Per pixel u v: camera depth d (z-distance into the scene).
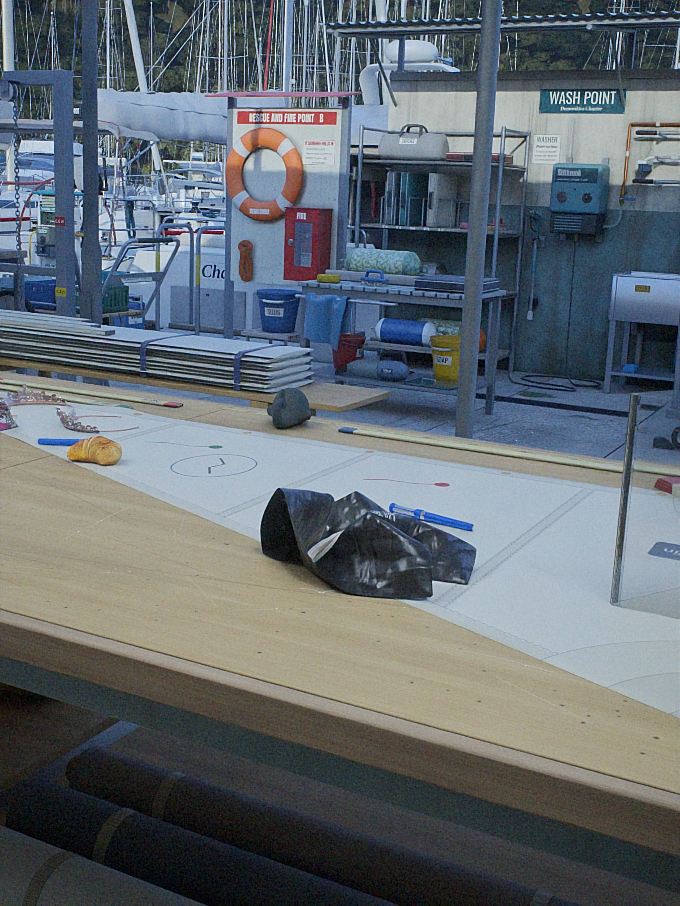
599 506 1.757
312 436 2.175
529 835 1.052
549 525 1.644
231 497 1.723
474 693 1.078
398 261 6.614
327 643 1.183
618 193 7.846
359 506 1.507
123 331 4.027
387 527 1.358
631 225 7.844
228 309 9.480
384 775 1.116
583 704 1.064
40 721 2.226
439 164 7.888
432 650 1.176
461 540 1.437
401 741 1.000
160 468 1.881
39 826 1.727
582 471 1.982
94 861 1.676
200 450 2.020
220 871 1.595
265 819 1.749
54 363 4.039
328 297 6.412
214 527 1.569
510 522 1.651
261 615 1.253
